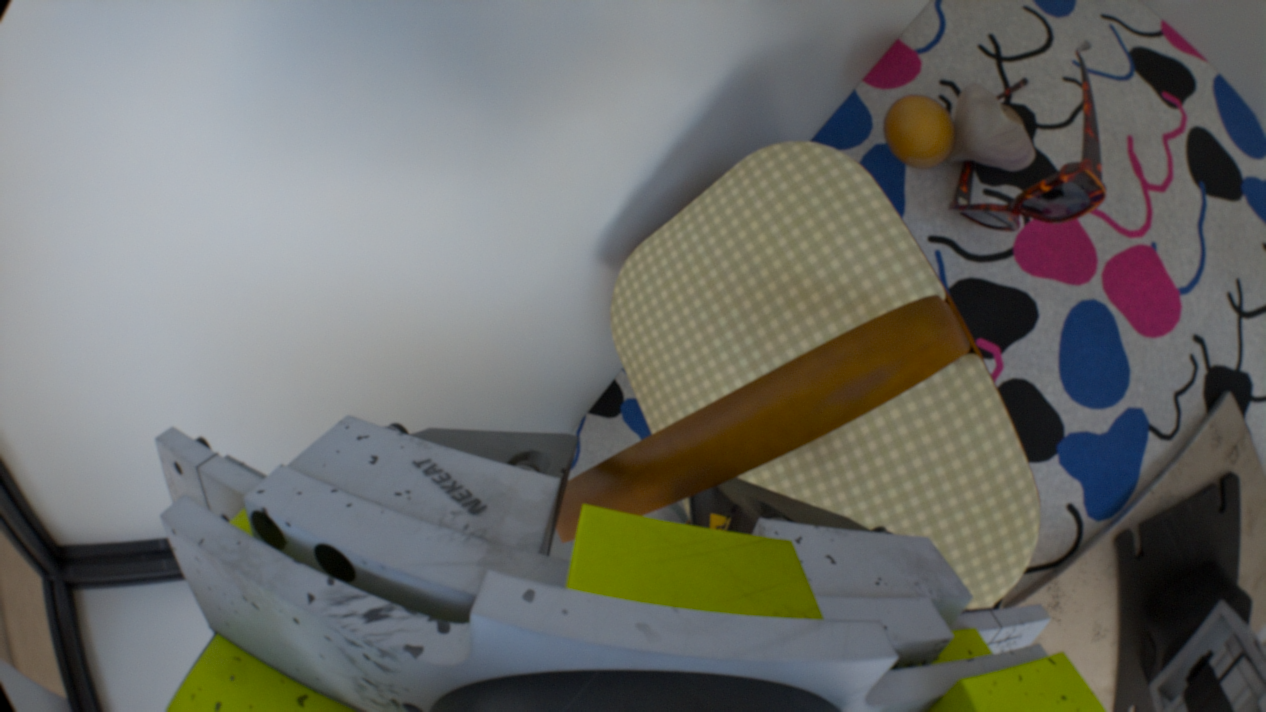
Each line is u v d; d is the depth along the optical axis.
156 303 0.119
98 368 0.101
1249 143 0.109
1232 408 0.143
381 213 0.187
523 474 0.074
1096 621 0.201
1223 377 0.156
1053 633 0.223
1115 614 0.191
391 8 0.119
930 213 0.304
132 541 0.161
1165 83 0.161
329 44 0.113
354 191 0.169
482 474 0.070
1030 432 0.262
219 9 0.069
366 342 0.238
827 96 0.320
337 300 0.204
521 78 0.181
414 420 0.324
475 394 0.351
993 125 0.229
